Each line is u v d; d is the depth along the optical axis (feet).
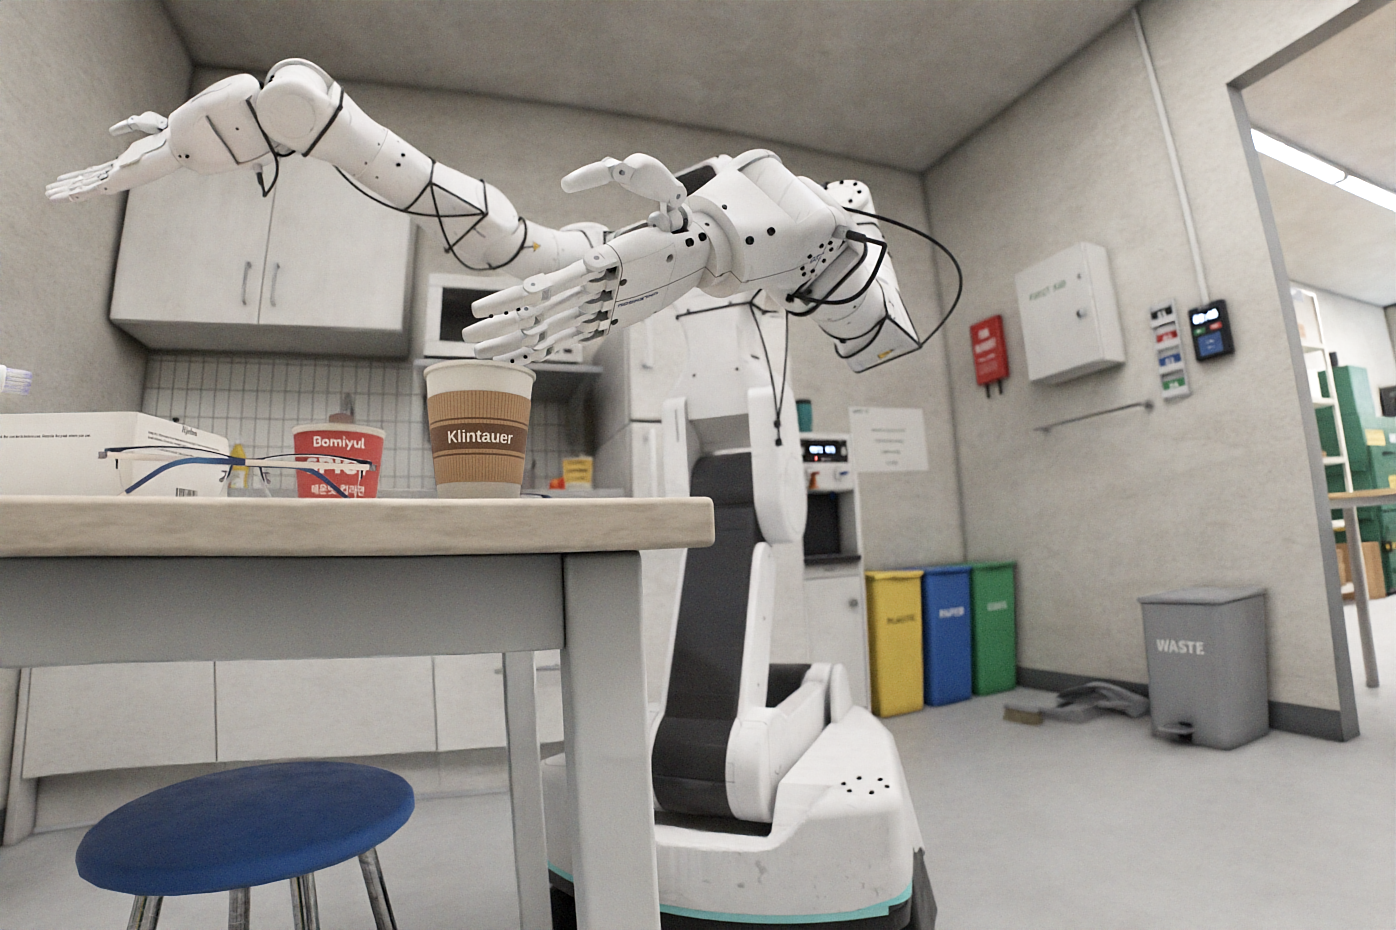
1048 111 8.662
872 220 3.206
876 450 10.041
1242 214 6.230
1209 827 4.076
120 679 4.767
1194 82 6.630
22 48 4.455
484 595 1.073
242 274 6.298
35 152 4.633
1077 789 5.111
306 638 0.959
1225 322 6.366
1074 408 8.428
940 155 10.762
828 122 9.834
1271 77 8.387
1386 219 12.725
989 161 9.816
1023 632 9.130
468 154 8.499
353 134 2.487
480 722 5.817
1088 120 8.039
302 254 6.560
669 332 6.887
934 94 9.133
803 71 8.638
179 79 6.950
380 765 5.607
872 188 10.898
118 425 1.254
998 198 9.672
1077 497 8.355
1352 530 7.021
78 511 0.765
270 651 0.936
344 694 5.429
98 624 0.849
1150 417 7.351
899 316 2.622
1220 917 3.088
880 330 2.466
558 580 1.121
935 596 8.664
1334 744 5.222
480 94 8.674
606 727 1.076
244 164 2.392
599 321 1.501
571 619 1.089
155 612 0.881
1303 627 5.625
